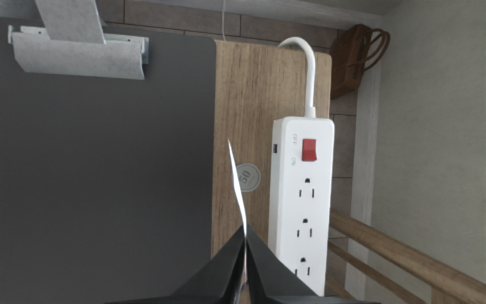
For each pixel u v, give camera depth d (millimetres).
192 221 199
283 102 211
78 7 149
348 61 820
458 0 611
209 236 202
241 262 95
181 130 192
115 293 190
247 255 99
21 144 169
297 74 212
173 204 195
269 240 209
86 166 179
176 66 188
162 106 188
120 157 184
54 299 181
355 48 812
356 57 817
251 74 203
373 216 942
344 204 1077
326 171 187
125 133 183
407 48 786
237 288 87
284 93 211
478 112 562
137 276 193
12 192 170
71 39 160
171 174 193
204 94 193
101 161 181
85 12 151
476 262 556
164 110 188
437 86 674
